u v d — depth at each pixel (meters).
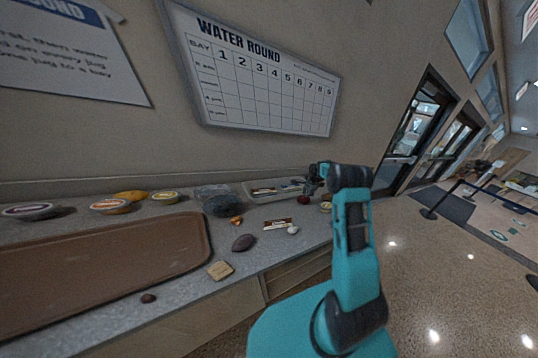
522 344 1.106
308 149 0.950
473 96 1.888
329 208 0.754
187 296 0.363
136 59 0.415
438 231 2.133
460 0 0.908
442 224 2.331
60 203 0.479
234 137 0.673
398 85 1.038
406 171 2.416
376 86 0.937
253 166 0.813
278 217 0.663
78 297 0.317
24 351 0.253
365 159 1.402
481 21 1.137
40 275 0.331
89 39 0.362
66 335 0.276
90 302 0.315
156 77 0.453
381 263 1.416
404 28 0.799
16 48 0.325
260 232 0.572
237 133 0.669
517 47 1.467
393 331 0.978
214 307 0.508
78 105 0.410
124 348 0.378
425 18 0.831
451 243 1.963
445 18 0.905
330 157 1.113
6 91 0.348
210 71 0.500
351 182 0.312
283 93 0.663
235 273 0.432
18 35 0.319
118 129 0.475
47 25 0.328
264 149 0.787
